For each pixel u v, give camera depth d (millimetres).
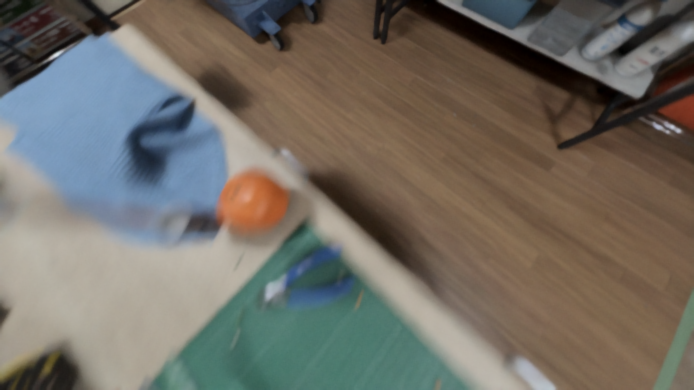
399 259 899
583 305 826
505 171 1007
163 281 238
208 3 1342
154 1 1475
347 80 1216
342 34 1329
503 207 953
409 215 957
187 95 307
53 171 283
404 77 1207
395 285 227
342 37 1321
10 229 263
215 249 247
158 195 254
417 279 872
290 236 246
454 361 205
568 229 915
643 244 886
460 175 1009
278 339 214
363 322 216
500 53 1232
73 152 286
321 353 209
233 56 1301
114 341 222
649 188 957
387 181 1013
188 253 247
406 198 983
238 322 218
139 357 217
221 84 1237
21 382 182
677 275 846
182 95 302
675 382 742
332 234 247
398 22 1342
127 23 1415
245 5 1176
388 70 1228
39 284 242
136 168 252
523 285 853
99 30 1402
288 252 241
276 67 1264
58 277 244
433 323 215
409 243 918
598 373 760
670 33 722
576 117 1082
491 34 1279
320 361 207
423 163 1036
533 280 858
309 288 228
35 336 226
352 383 201
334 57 1274
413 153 1055
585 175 986
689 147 1009
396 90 1181
